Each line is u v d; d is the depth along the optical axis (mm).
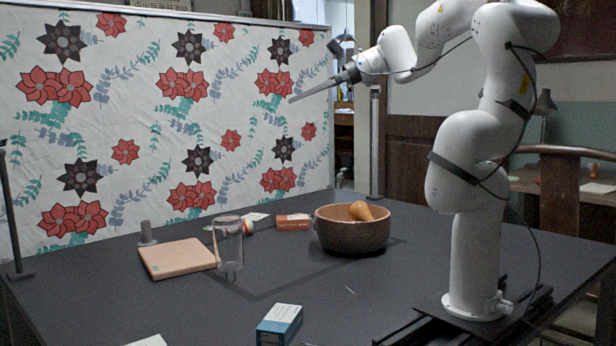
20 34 1389
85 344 962
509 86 801
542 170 1703
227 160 1936
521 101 811
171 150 1762
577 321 2388
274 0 4193
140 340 972
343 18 11803
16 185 1436
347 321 1030
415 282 1223
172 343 958
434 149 868
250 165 2019
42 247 1510
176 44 1718
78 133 1534
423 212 1880
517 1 902
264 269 1332
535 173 2496
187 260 1350
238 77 1916
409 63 1127
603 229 2445
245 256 1438
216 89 1855
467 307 941
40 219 1494
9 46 1375
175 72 1730
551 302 1097
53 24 1443
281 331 913
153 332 1003
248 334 985
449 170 824
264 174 2077
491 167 898
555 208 1722
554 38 841
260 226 1742
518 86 797
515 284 1198
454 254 948
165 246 1474
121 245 1567
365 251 1388
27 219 1469
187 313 1083
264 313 1075
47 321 1062
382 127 3218
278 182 2138
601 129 2523
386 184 3286
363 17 3198
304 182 2248
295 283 1233
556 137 2703
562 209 1706
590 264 1316
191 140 1813
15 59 1389
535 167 2597
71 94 1504
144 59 1646
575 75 2579
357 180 3486
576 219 1684
